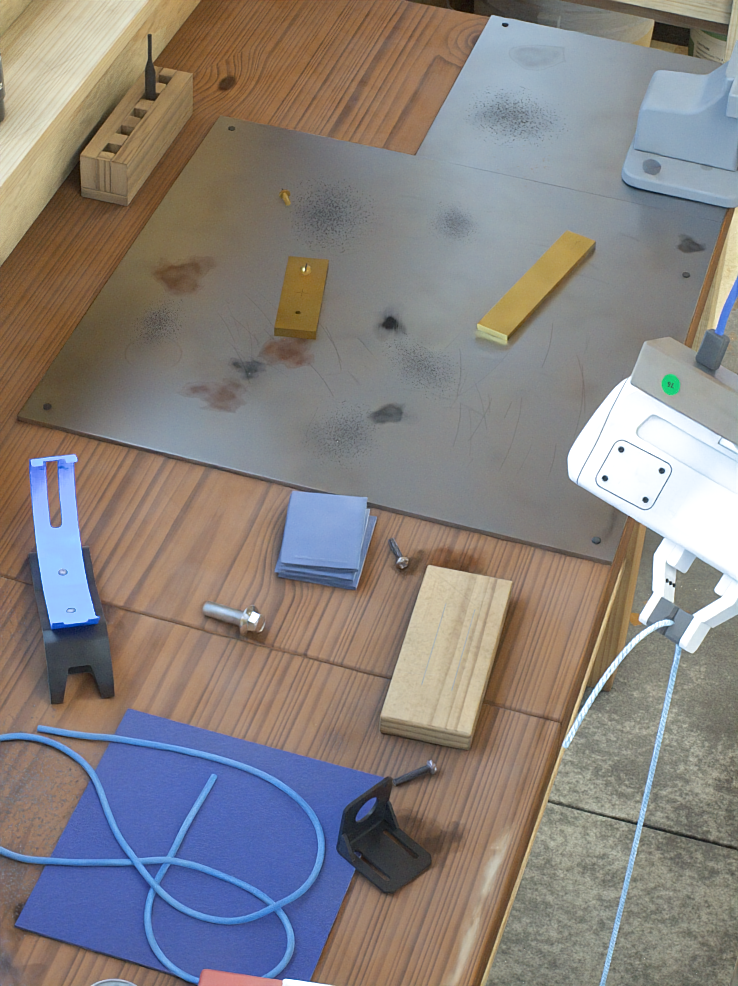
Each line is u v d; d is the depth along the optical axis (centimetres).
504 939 263.0
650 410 122.2
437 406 195.4
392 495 186.7
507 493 187.5
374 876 156.7
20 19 196.7
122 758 164.0
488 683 171.9
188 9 243.5
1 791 161.4
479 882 157.4
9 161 179.8
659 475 121.2
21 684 169.4
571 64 239.5
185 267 208.8
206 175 220.3
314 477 187.9
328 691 170.5
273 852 158.1
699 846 274.9
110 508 184.6
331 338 201.8
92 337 200.5
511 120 230.4
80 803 160.6
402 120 230.3
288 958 150.7
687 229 217.4
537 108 232.4
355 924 154.2
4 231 207.2
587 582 180.7
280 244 212.2
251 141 225.2
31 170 210.1
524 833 161.3
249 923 153.3
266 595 177.9
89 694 169.1
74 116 217.6
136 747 164.9
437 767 165.3
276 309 204.7
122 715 167.7
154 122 219.0
